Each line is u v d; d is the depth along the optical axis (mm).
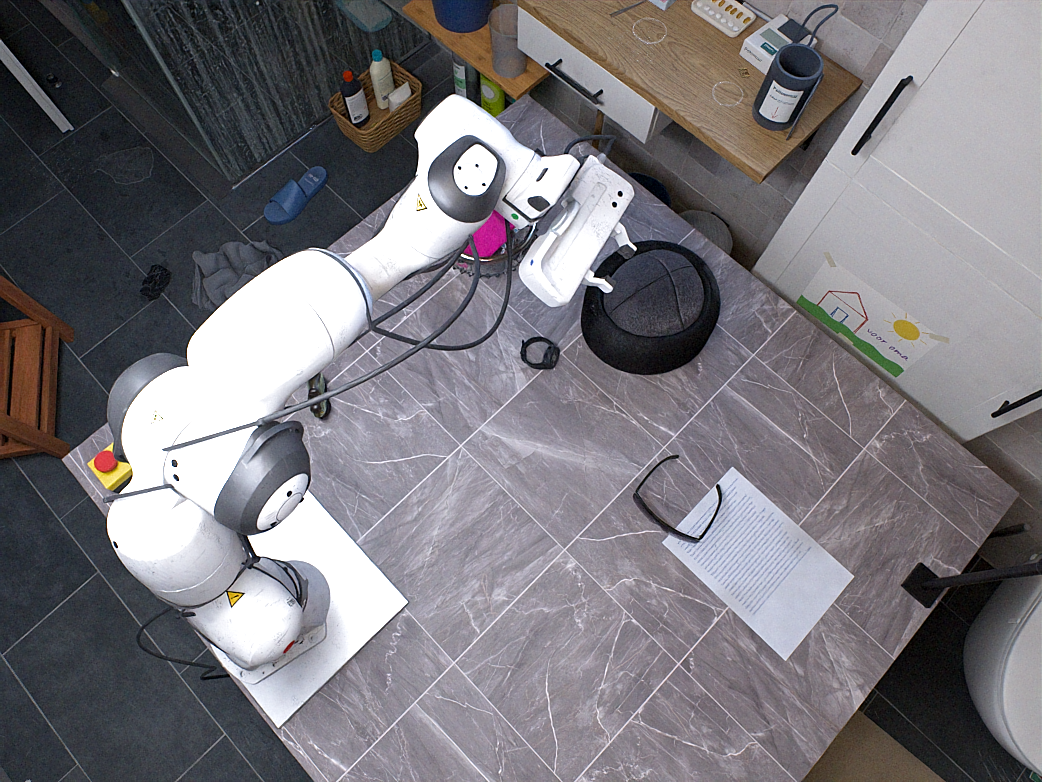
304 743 1175
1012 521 1786
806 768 1166
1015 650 1476
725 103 1438
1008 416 1328
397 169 2435
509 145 842
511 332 1440
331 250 1504
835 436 1367
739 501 1322
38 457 2074
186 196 2393
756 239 2079
